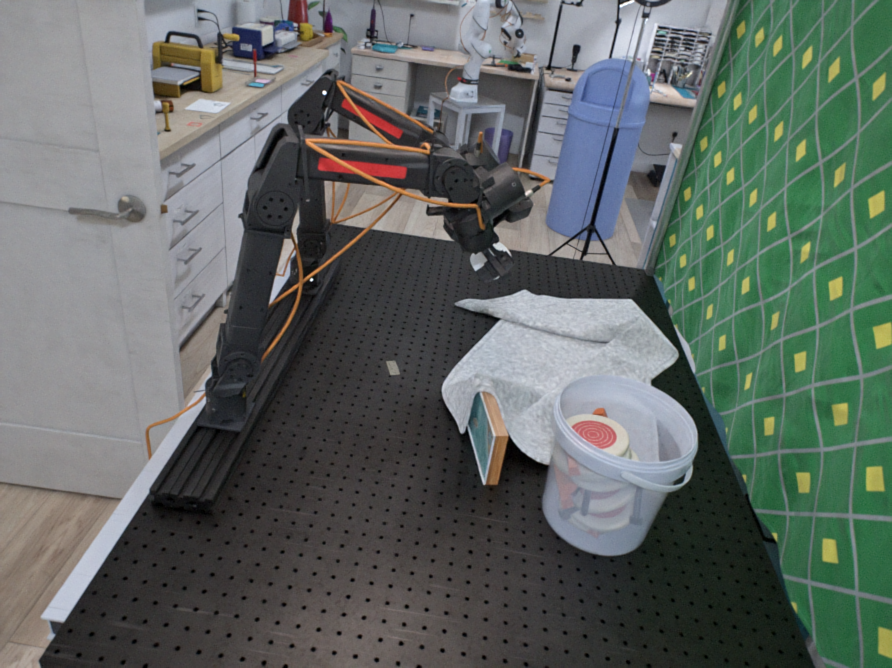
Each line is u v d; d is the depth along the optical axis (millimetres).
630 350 1405
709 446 1184
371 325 1403
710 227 1426
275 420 1110
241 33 3425
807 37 1137
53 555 1854
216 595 821
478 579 885
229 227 2933
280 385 1193
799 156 1084
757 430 1093
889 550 749
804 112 1093
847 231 920
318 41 4371
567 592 884
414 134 1252
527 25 5254
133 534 884
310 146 825
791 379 1015
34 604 1725
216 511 933
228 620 795
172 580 832
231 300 965
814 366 950
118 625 774
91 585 814
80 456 1957
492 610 848
